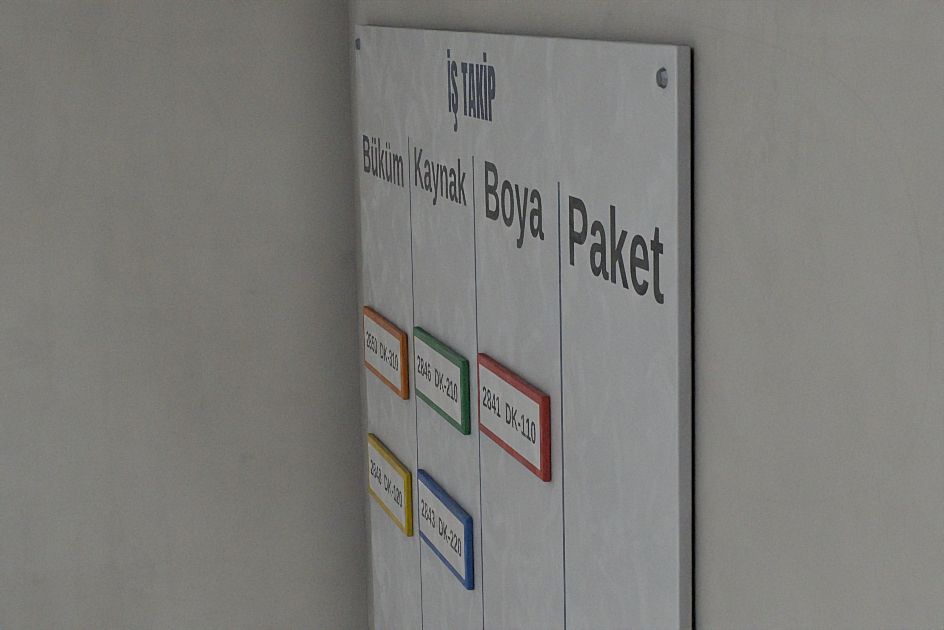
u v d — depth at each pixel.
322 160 1.273
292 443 1.299
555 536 0.853
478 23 0.950
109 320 1.252
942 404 0.519
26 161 1.221
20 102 1.214
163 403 1.271
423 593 1.122
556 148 0.813
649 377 0.720
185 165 1.249
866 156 0.553
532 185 0.851
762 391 0.637
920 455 0.533
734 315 0.656
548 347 0.844
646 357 0.722
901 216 0.534
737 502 0.665
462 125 0.962
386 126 1.133
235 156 1.257
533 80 0.839
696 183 0.682
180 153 1.247
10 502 1.254
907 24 0.524
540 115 0.832
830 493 0.591
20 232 1.227
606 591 0.788
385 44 1.121
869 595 0.570
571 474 0.824
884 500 0.556
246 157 1.259
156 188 1.246
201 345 1.271
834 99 0.570
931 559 0.531
